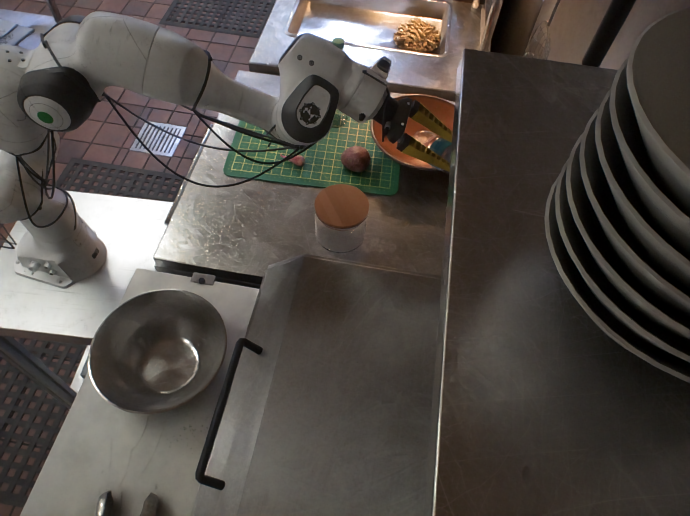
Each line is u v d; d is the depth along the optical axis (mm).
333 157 1355
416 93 1539
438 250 1207
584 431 334
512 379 351
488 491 311
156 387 983
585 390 349
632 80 252
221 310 1081
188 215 1232
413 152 935
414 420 796
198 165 1323
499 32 2119
